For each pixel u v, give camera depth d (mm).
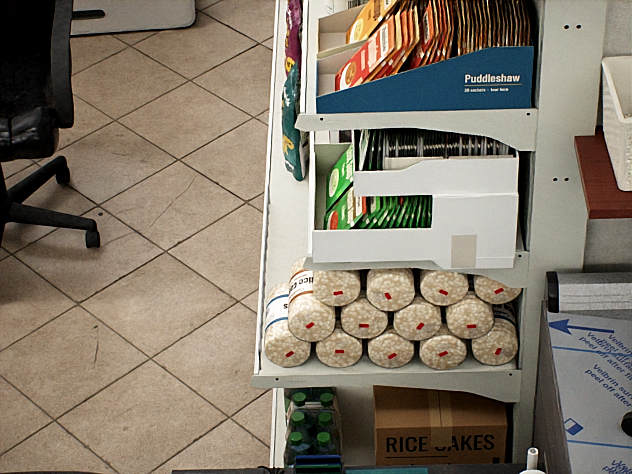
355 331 3325
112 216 4886
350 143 3338
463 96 2931
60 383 4309
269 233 3773
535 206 3082
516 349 3356
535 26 2922
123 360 4373
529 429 3479
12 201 4773
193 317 4504
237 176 5027
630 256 3201
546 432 3162
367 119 2964
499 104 2942
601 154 2920
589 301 3119
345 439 3919
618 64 2876
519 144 3000
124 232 4820
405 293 3241
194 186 4993
